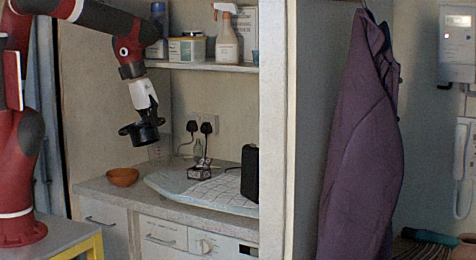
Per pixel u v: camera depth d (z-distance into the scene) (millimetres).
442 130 1740
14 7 1509
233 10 1833
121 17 1616
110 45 2024
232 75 2175
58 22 1815
